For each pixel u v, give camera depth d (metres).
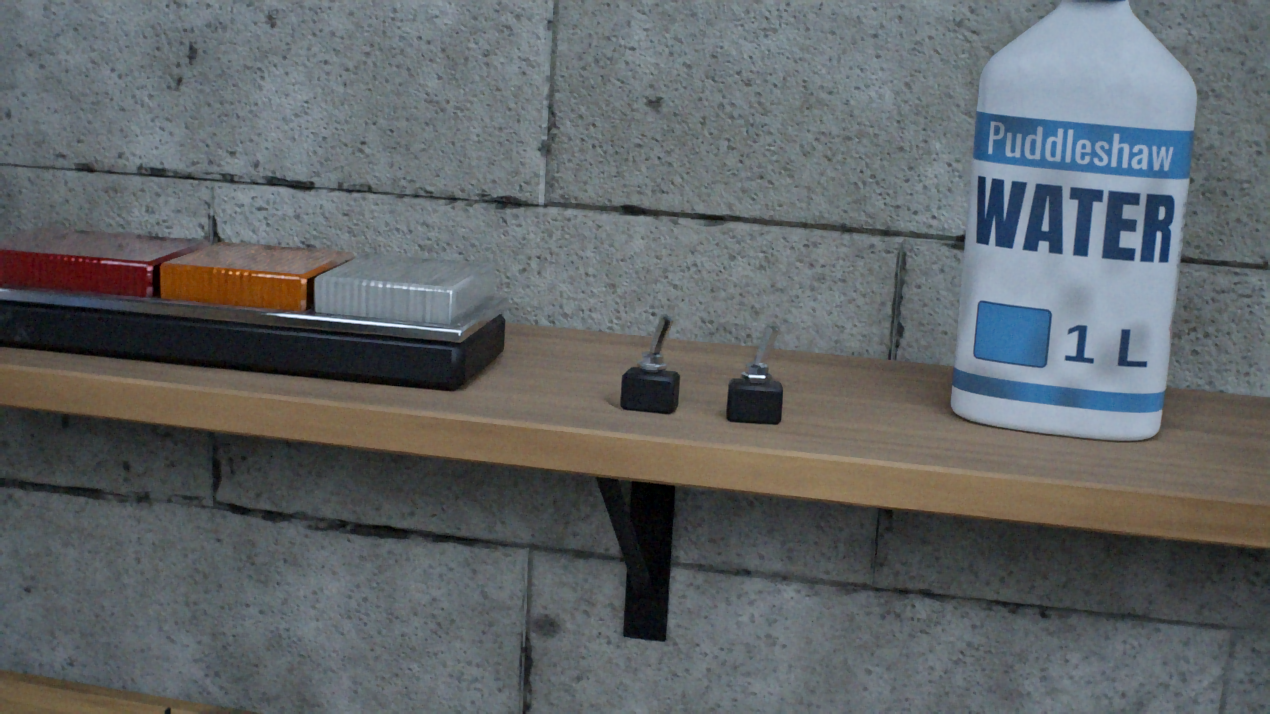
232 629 1.242
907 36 1.065
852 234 1.099
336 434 0.930
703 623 1.168
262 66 1.154
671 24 1.093
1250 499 0.841
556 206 1.136
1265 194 1.040
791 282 1.111
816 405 0.977
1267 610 1.089
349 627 1.222
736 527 1.150
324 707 1.239
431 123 1.138
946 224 1.083
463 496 1.185
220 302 0.975
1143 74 0.892
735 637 1.165
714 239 1.115
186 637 1.251
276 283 0.967
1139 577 1.101
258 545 1.224
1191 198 1.049
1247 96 1.031
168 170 1.182
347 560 1.212
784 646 1.159
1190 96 0.897
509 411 0.928
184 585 1.243
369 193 1.159
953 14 1.057
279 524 1.218
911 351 1.103
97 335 0.987
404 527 1.198
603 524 1.168
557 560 1.180
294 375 0.977
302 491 1.209
